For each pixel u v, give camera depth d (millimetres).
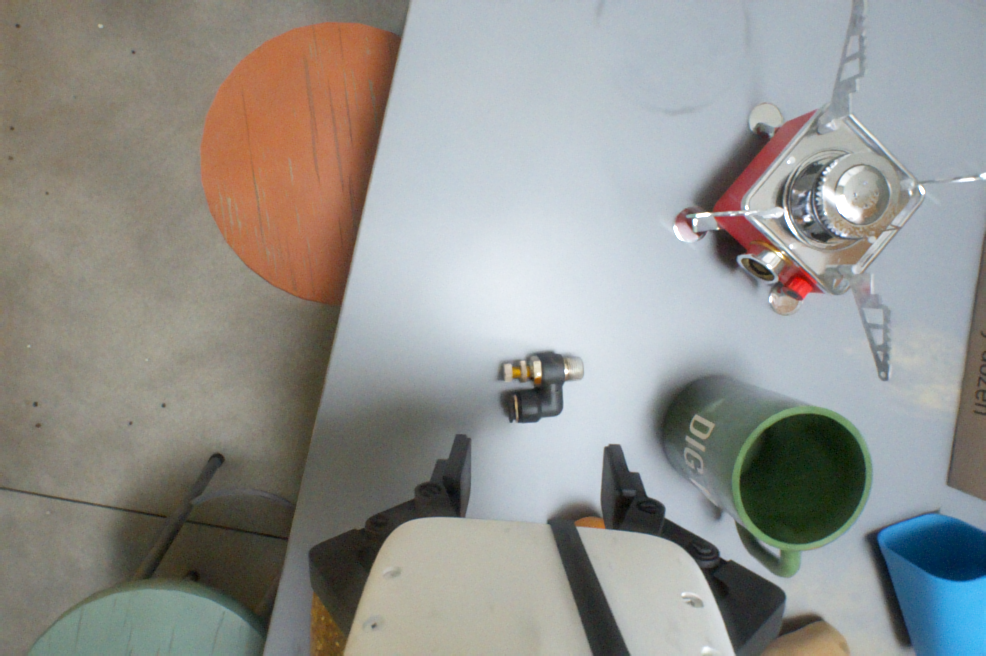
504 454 371
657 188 368
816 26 370
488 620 132
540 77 355
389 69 599
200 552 1081
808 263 325
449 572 151
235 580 1091
